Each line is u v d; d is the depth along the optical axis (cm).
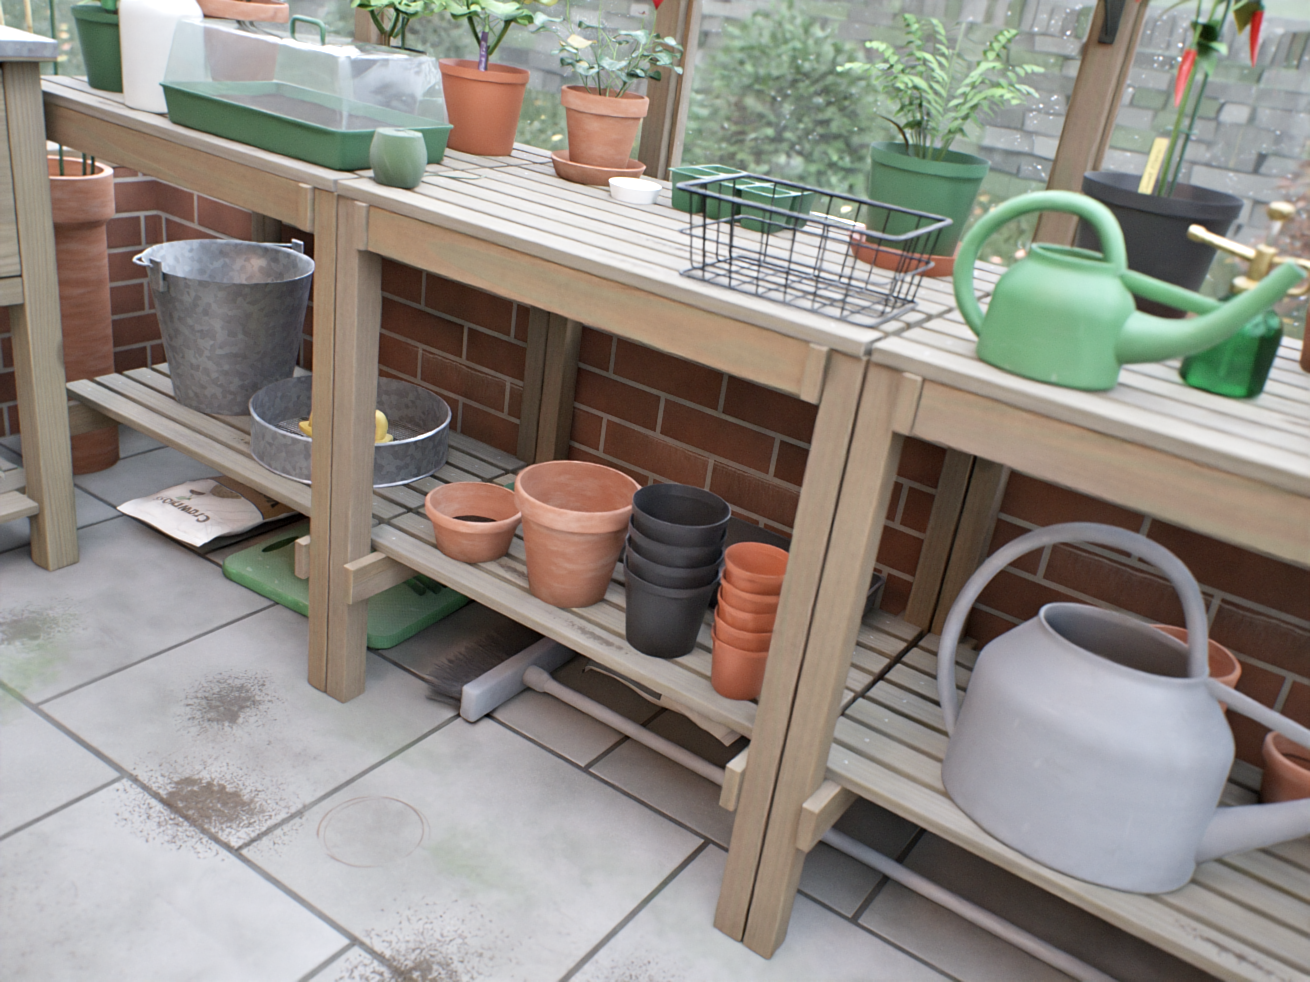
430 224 146.1
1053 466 110.3
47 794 158.3
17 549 213.4
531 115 938.7
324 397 166.6
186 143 167.7
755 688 151.2
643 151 191.9
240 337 204.9
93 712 174.8
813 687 132.8
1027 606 173.7
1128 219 128.4
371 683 190.4
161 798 159.8
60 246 223.3
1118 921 125.7
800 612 131.0
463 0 181.6
